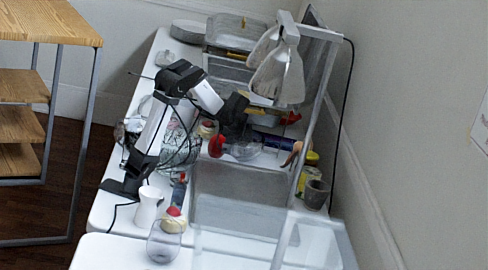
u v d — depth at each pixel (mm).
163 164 2203
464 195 1471
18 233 3094
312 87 2567
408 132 1888
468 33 1622
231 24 3411
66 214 3333
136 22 4209
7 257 2912
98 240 1854
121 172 2254
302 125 3389
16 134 3444
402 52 2080
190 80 2037
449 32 1741
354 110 2488
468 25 1632
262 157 2632
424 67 1867
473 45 1581
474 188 1432
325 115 2880
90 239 1850
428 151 1719
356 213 2212
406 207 1790
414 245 1686
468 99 1549
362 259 2059
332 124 2692
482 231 1360
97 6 4166
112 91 4374
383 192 1993
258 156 2632
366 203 2064
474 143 1471
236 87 2935
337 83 2835
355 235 2175
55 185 3571
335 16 3140
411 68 1970
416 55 1951
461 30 1667
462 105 1574
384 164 2035
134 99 2903
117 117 4428
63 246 3079
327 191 2264
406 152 1872
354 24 2751
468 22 1636
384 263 1833
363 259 2049
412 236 1710
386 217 1925
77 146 4058
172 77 2018
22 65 4295
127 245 1863
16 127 3520
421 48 1921
